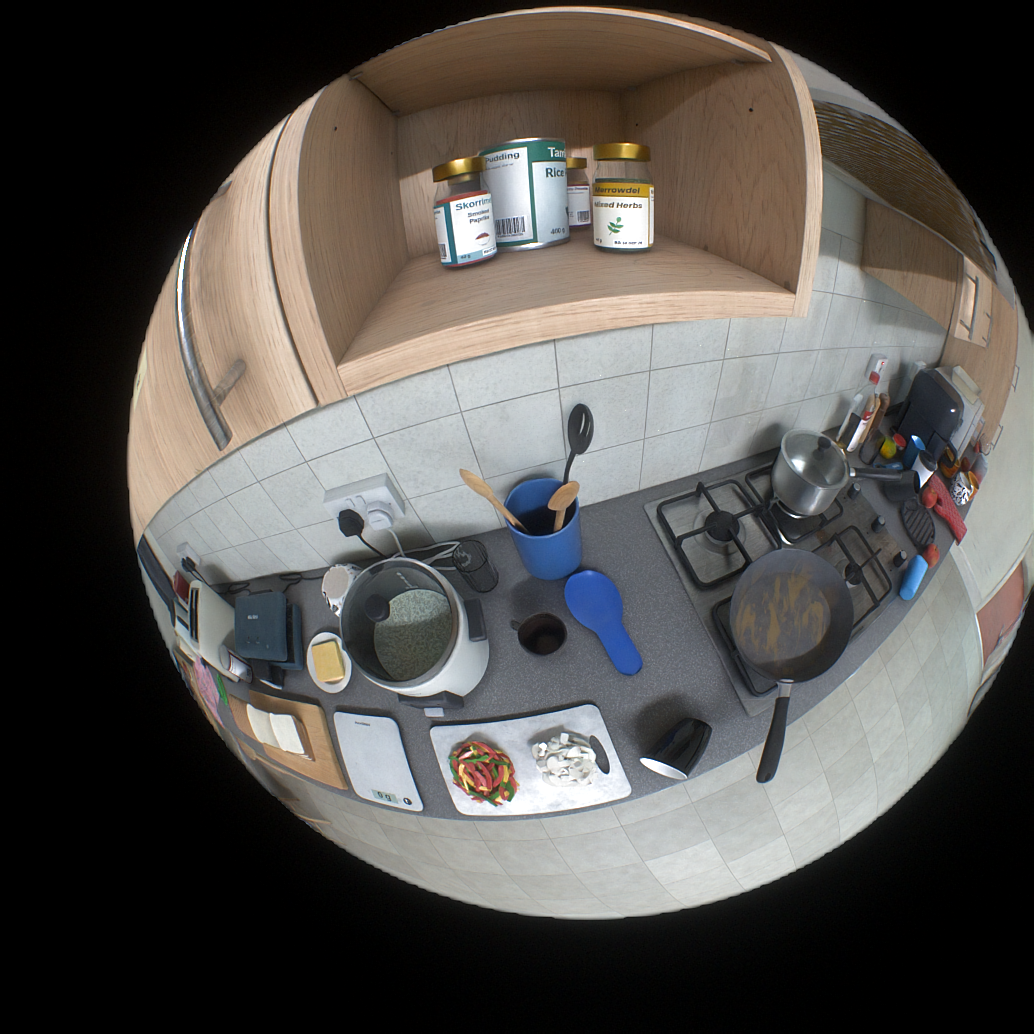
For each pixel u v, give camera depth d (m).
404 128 0.177
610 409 0.604
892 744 0.577
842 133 0.102
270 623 0.414
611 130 0.259
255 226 0.053
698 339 0.554
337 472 0.494
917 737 0.464
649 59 0.097
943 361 0.961
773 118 0.096
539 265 0.206
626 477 0.744
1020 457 0.486
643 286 0.166
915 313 0.680
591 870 0.478
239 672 0.301
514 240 0.242
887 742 0.615
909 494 0.617
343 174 0.097
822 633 0.465
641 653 0.538
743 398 0.691
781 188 0.140
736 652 0.485
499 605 0.608
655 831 0.671
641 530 0.718
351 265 0.143
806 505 0.635
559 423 0.590
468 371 0.470
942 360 0.967
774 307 0.182
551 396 0.548
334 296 0.123
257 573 0.563
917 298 0.379
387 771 0.314
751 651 0.470
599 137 0.265
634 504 0.765
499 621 0.585
